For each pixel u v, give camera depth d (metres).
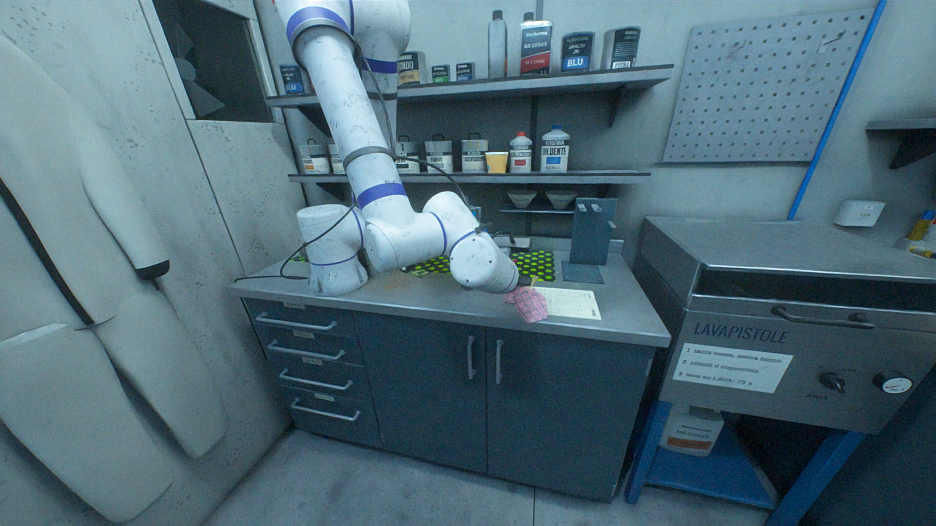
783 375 0.805
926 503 0.750
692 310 0.795
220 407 1.128
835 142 0.977
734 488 1.118
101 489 0.822
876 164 0.975
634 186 1.174
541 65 0.978
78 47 0.777
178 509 1.077
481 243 0.541
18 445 0.727
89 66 0.798
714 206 1.136
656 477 1.162
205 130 1.079
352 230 0.973
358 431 1.307
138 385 0.890
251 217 1.273
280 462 1.380
